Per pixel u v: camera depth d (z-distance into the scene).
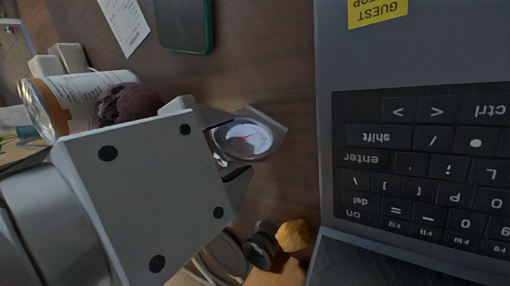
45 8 1.936
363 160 0.156
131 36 0.267
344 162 0.164
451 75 0.116
